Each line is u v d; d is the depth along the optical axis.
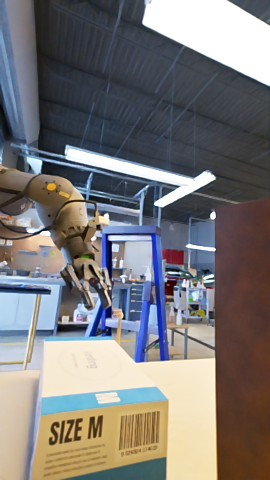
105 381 0.261
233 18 1.689
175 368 0.485
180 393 0.381
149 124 7.609
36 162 5.613
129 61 5.443
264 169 9.806
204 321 6.164
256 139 7.920
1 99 3.102
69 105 6.989
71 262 0.527
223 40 1.799
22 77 2.636
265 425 0.177
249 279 0.206
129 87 6.131
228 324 0.212
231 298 0.215
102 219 0.540
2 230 4.232
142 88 6.190
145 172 4.175
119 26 4.445
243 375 0.194
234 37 1.810
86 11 4.500
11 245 4.121
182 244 19.716
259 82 5.692
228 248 0.227
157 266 1.358
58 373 0.272
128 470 0.209
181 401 0.356
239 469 0.185
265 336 0.188
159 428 0.225
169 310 7.848
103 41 4.993
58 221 0.565
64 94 6.614
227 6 1.592
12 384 0.371
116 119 7.509
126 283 4.397
